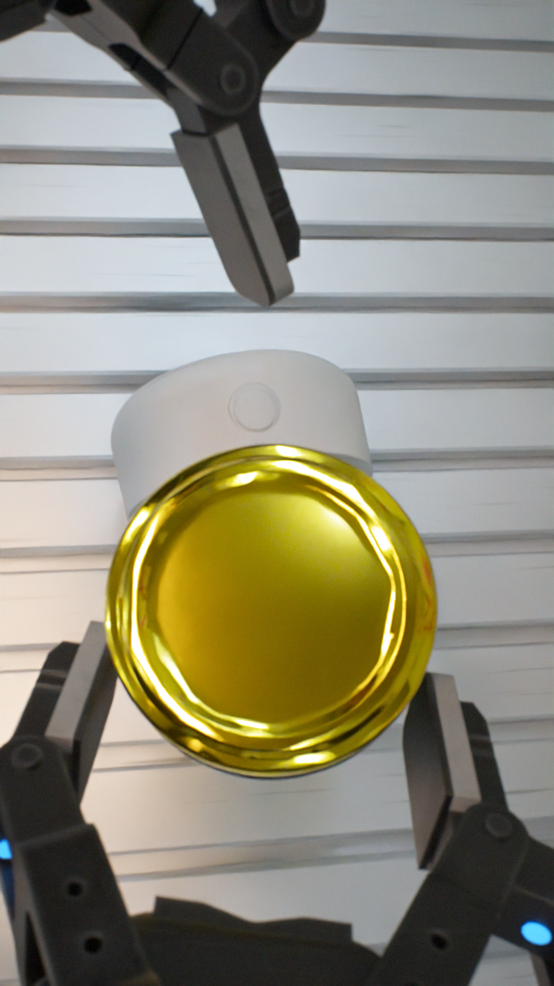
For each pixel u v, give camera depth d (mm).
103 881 119
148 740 315
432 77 422
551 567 353
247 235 167
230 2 159
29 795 136
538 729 344
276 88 410
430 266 389
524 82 428
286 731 160
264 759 159
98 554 345
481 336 382
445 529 352
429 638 166
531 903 141
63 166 383
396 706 162
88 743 160
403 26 430
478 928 122
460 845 141
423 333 379
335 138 404
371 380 380
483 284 390
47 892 117
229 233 174
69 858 122
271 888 304
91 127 391
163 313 367
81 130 390
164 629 166
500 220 401
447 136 412
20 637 320
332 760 160
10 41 400
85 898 117
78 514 336
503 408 372
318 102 420
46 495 337
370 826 314
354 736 160
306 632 165
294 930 125
